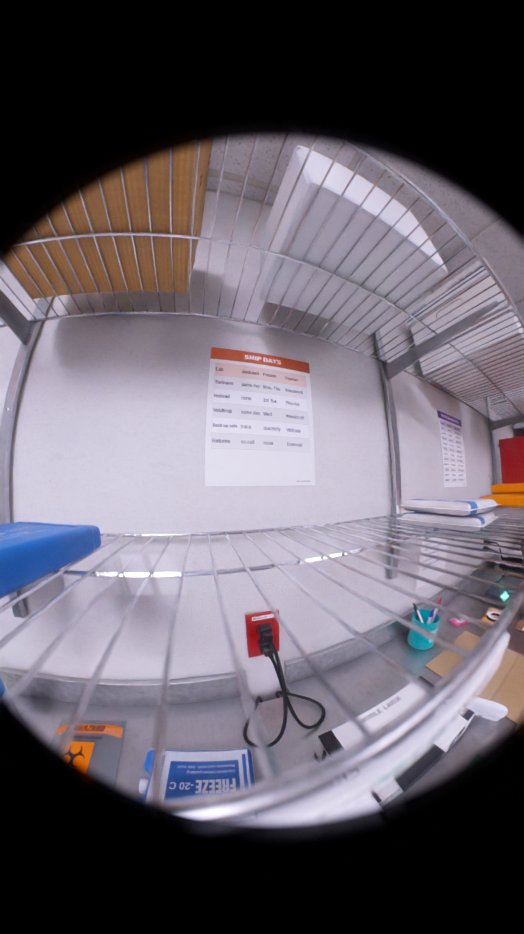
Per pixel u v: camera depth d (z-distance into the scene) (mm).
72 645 251
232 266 385
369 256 203
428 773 116
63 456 275
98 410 298
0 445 212
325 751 168
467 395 601
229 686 329
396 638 482
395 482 485
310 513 424
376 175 278
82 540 157
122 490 312
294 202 148
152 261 200
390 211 157
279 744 217
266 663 380
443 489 600
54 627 243
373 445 488
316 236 182
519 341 270
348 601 452
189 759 162
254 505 387
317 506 429
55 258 136
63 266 153
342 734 190
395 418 496
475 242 390
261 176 321
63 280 174
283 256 215
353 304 310
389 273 226
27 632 217
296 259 220
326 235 180
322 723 256
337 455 450
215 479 364
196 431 357
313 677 386
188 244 189
